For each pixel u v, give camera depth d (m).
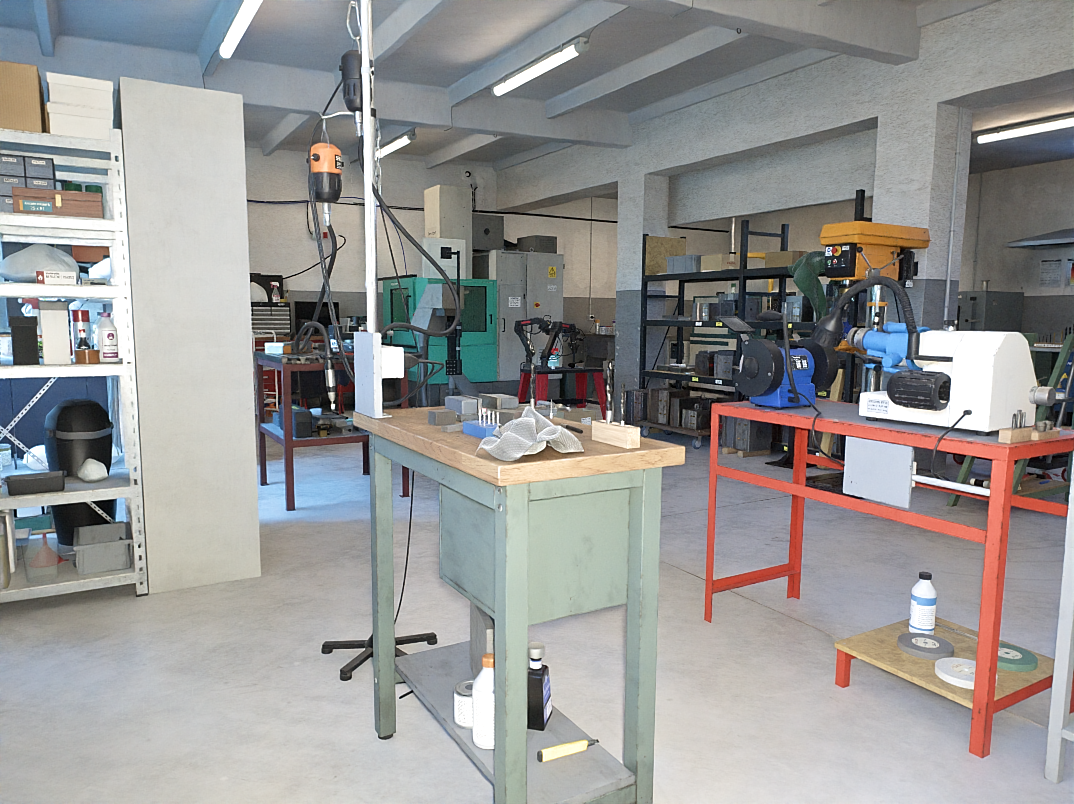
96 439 3.146
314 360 4.262
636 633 1.495
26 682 2.288
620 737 2.017
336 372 7.948
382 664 1.965
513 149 9.178
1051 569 3.406
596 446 1.443
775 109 6.020
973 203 8.919
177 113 2.879
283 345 4.537
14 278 2.811
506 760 1.356
